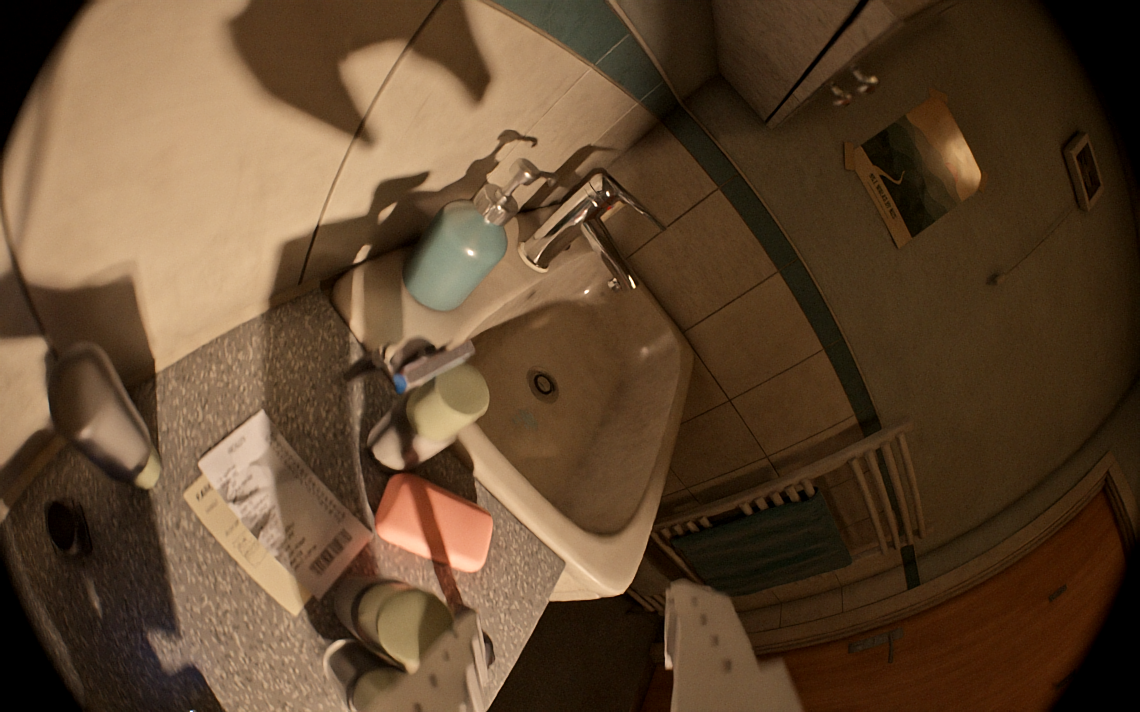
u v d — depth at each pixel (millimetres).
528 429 541
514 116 276
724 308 729
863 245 553
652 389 688
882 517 765
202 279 144
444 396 177
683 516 927
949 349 533
